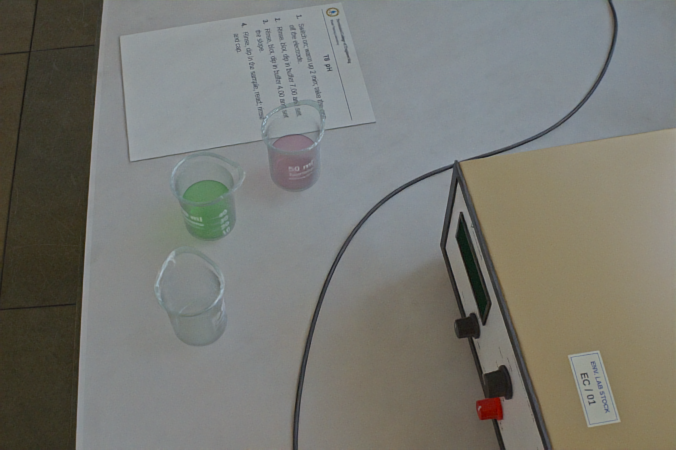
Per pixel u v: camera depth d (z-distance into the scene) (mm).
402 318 686
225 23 848
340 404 649
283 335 679
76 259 1583
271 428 640
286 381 659
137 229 729
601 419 515
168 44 834
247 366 665
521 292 561
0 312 1528
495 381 570
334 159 765
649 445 507
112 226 731
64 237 1608
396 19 852
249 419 644
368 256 715
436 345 674
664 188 602
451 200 642
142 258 714
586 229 585
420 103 797
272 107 793
